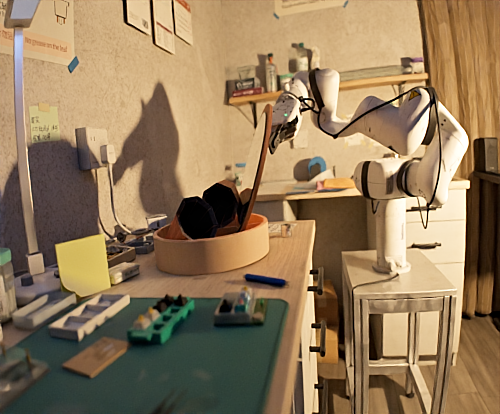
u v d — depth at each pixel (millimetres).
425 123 785
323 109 970
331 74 930
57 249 511
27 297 507
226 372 311
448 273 1463
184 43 1506
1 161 609
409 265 1140
